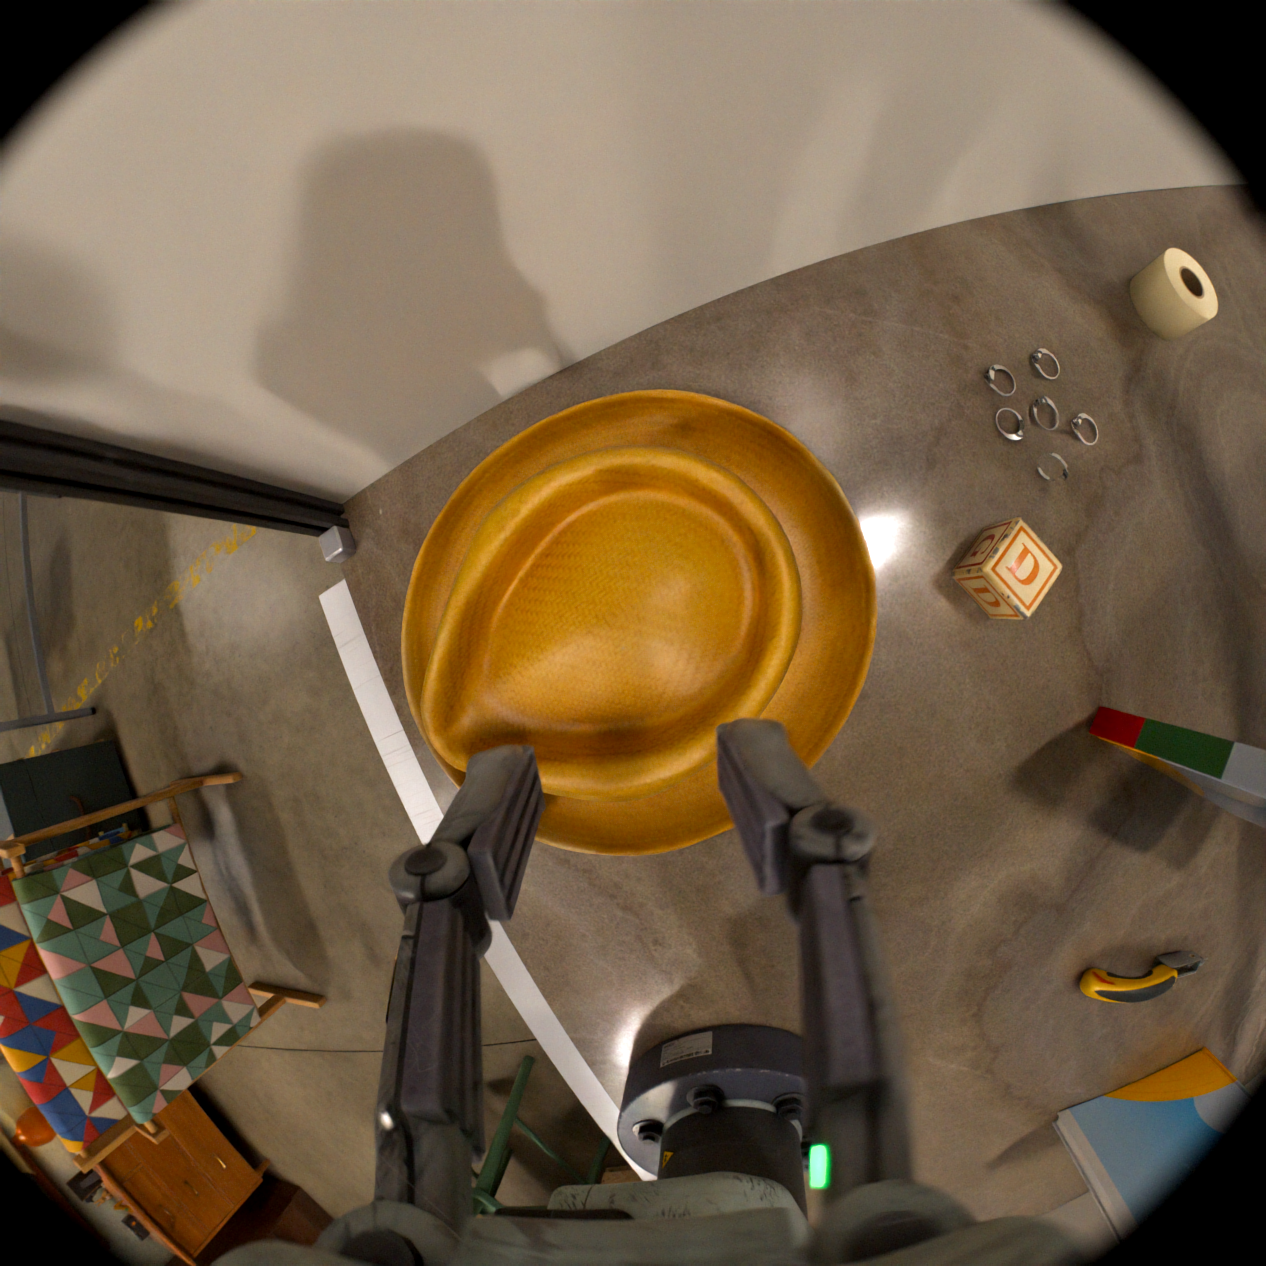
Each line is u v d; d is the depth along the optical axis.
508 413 0.311
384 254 0.157
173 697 1.321
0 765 0.931
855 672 0.268
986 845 0.271
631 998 0.320
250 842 1.288
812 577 0.282
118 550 1.360
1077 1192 0.243
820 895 0.052
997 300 0.246
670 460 0.192
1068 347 0.237
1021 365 0.247
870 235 0.248
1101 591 0.247
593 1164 1.032
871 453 0.273
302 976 1.297
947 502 0.266
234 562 1.232
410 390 0.254
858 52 0.109
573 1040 0.332
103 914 0.749
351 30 0.067
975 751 0.270
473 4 0.072
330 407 0.232
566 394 0.304
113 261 0.091
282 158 0.096
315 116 0.088
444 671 0.209
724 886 0.304
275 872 1.276
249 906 1.317
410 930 0.054
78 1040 0.596
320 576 1.173
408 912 0.058
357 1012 1.264
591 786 0.195
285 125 0.086
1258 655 0.213
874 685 0.281
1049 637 0.257
